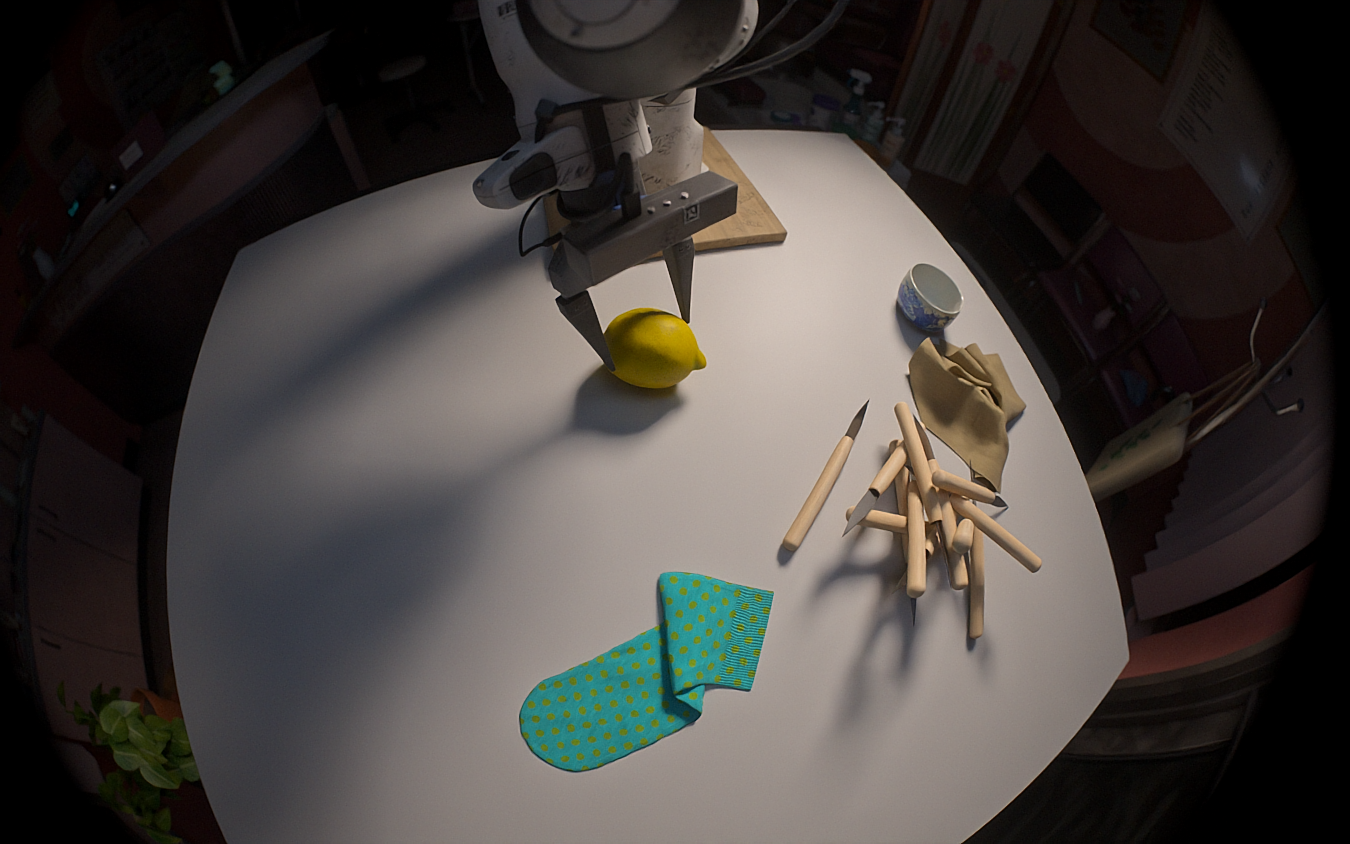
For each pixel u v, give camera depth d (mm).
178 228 668
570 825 228
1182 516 442
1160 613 340
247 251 540
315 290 487
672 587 329
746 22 162
